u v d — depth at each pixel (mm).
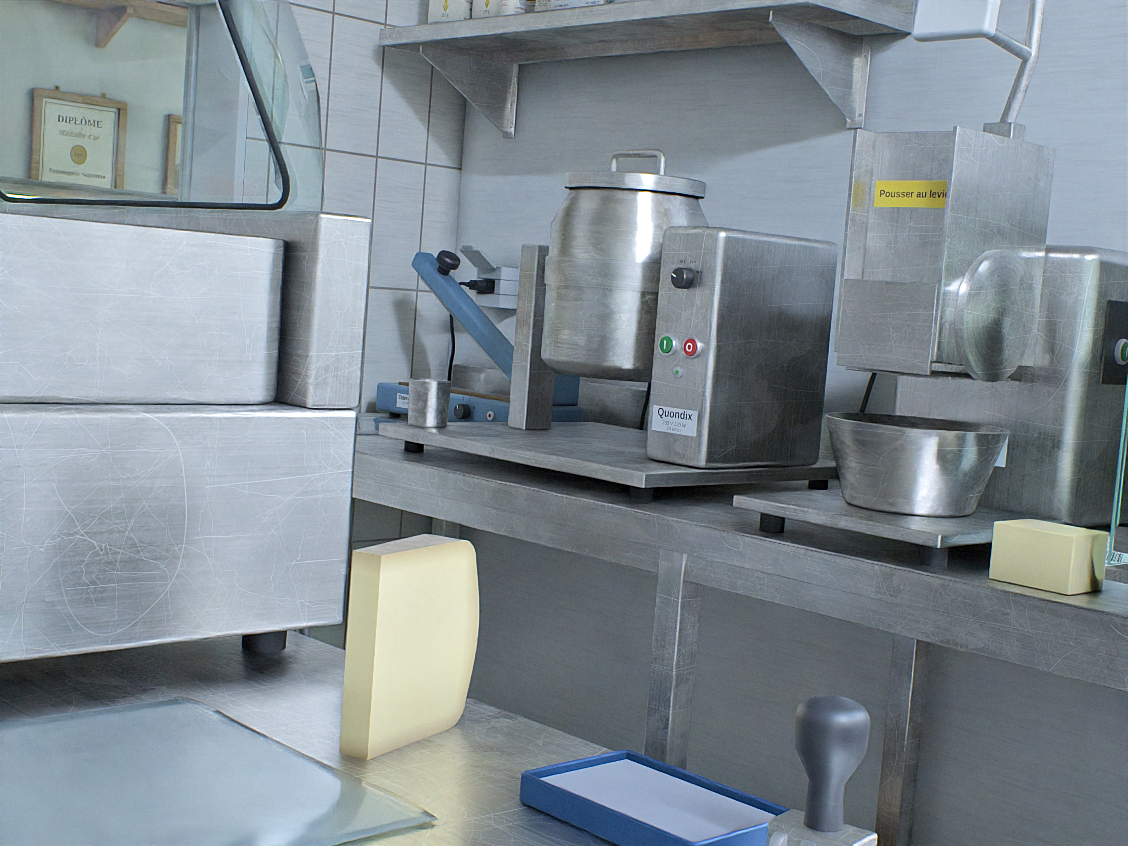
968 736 2286
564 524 1996
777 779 2543
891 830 2298
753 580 1816
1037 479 1832
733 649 2610
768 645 2556
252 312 1001
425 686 881
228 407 987
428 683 883
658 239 2183
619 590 2803
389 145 2993
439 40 2775
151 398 959
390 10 2959
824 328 2186
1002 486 1865
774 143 2544
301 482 1024
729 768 2617
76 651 928
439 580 881
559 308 2236
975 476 1736
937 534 1608
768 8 2384
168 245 955
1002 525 1581
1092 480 1838
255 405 1016
